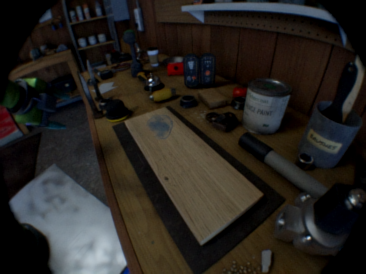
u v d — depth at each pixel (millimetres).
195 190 303
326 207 176
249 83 429
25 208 496
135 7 1392
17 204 505
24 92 263
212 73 665
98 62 2690
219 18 634
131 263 233
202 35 803
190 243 251
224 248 241
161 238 262
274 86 411
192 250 242
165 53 1236
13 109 262
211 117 530
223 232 260
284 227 218
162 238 262
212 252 238
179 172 337
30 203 513
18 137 2086
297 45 453
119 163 397
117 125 518
